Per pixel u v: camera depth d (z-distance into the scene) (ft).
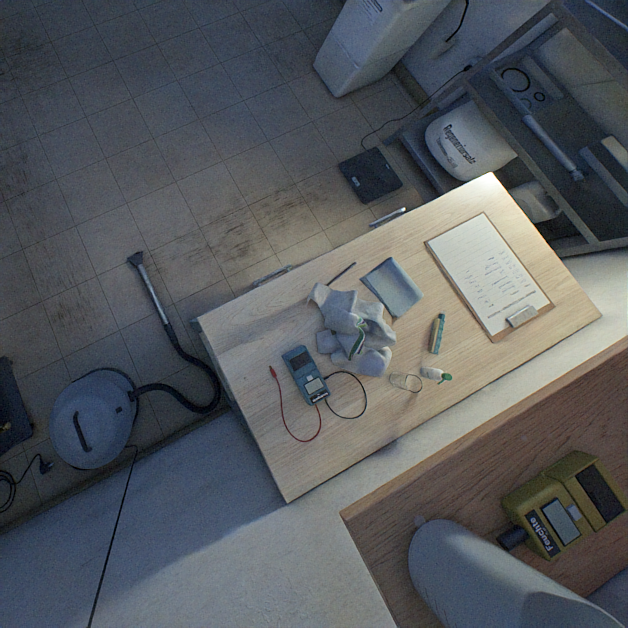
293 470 2.553
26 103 6.688
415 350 2.787
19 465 5.066
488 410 2.454
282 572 1.973
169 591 2.244
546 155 4.444
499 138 5.003
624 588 1.231
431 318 2.855
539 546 1.224
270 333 2.810
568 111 4.622
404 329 2.829
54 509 4.626
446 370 2.749
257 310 2.857
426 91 6.558
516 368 2.771
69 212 6.109
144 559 2.685
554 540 1.223
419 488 1.333
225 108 6.707
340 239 6.029
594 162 4.343
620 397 1.426
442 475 1.345
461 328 2.836
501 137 4.990
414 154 6.017
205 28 7.210
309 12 7.350
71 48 7.041
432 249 3.000
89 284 5.777
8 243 5.948
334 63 6.394
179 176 6.314
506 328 2.830
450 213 3.101
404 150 6.502
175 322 5.628
